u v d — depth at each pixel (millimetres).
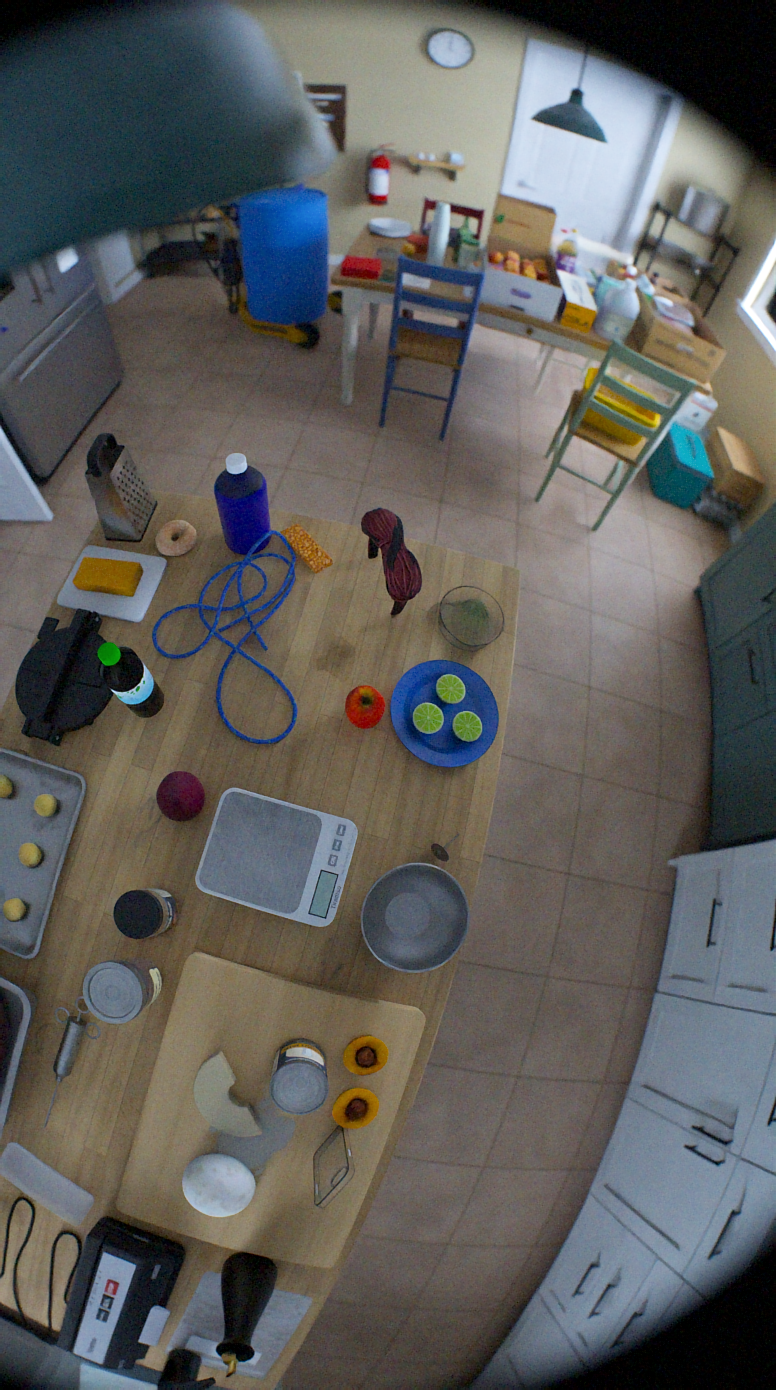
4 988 686
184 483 2216
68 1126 602
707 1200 588
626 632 1863
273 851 736
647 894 1497
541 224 1486
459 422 2320
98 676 834
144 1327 397
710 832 1541
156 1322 405
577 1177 1132
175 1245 509
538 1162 1181
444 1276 1022
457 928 664
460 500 2121
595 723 1734
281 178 105
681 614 1887
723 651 1593
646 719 1727
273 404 2402
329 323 2716
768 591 1333
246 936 714
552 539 2036
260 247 2063
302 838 741
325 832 744
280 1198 534
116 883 748
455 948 636
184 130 79
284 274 2206
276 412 2376
